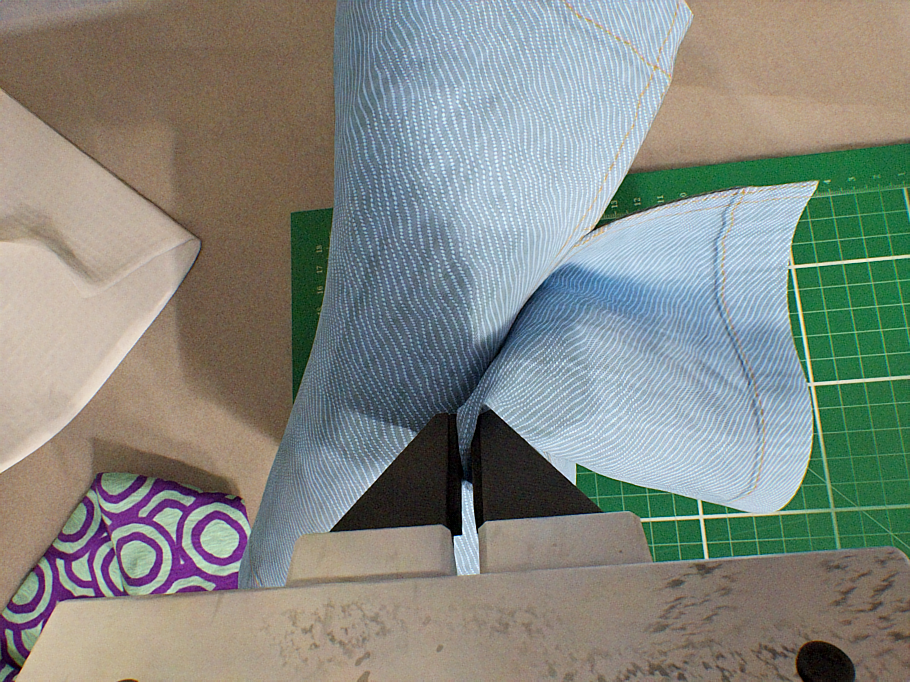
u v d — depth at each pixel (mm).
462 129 138
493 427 139
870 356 264
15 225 333
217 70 337
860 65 290
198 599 95
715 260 210
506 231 142
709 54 301
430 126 138
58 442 311
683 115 297
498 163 140
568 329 160
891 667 76
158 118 337
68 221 325
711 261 211
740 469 188
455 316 141
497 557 106
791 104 291
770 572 88
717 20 304
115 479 289
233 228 319
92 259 316
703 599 86
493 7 144
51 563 298
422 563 106
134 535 286
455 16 143
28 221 332
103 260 313
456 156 137
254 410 300
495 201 140
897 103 284
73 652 90
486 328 146
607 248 201
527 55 144
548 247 157
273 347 304
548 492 119
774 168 284
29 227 331
